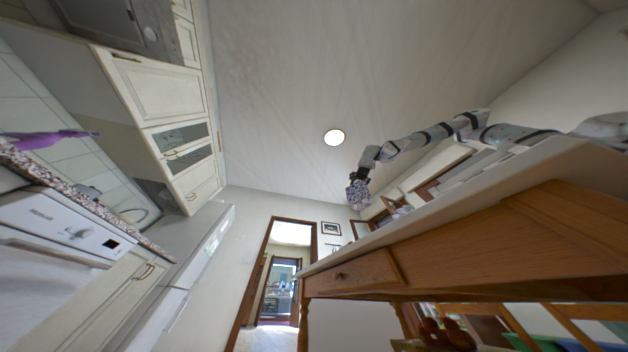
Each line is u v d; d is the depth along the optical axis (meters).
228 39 1.482
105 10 0.621
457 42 1.445
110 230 0.616
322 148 2.469
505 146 0.287
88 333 0.723
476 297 0.604
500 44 1.446
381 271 0.349
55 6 0.620
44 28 0.566
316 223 2.982
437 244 0.273
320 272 0.655
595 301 0.394
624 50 1.122
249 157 2.674
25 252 0.409
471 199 0.211
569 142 0.145
